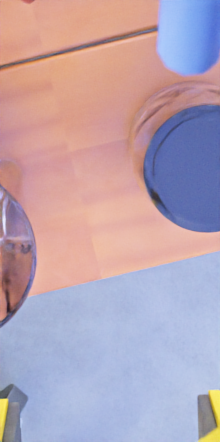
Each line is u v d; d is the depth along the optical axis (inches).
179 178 22.67
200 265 57.94
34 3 25.55
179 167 22.63
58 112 26.01
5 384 58.84
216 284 58.14
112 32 25.71
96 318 58.32
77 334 58.45
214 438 3.25
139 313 58.32
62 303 58.13
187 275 58.02
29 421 59.23
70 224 26.48
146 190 22.77
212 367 58.94
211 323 58.51
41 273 26.68
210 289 58.18
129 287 58.06
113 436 59.49
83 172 26.27
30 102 25.95
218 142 22.56
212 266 57.96
